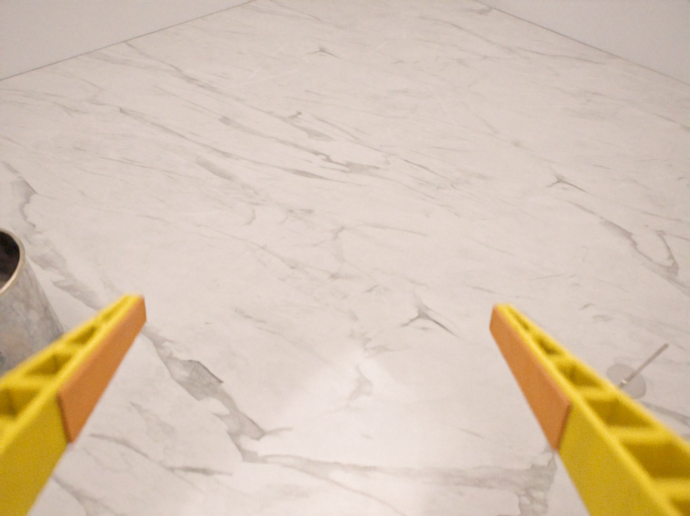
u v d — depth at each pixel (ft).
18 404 0.291
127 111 1.906
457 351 1.291
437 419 1.162
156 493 1.013
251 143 1.827
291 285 1.397
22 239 1.439
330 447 1.101
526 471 1.096
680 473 0.263
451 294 1.417
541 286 1.462
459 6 2.835
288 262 1.453
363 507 1.023
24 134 1.766
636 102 2.238
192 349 1.239
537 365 0.339
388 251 1.512
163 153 1.751
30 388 0.286
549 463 1.112
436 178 1.767
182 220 1.537
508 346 0.391
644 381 1.267
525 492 1.066
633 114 2.165
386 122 1.984
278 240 1.510
